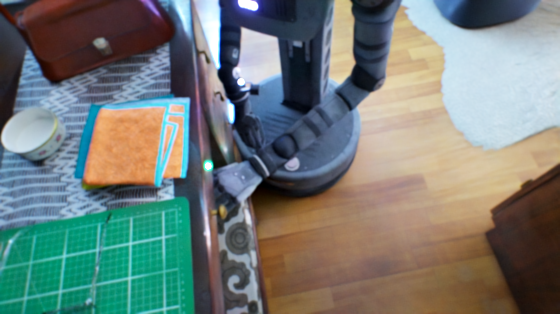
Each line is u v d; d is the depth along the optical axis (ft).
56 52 2.160
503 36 5.297
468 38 5.335
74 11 2.059
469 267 3.879
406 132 4.692
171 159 1.912
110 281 1.683
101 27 2.162
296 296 3.853
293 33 2.322
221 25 3.095
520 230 3.338
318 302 3.812
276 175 3.756
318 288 3.876
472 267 3.877
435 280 3.840
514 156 4.442
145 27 2.266
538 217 3.065
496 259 3.900
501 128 4.607
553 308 3.089
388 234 4.096
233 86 3.197
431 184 4.341
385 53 2.384
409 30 5.508
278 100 4.181
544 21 5.388
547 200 2.923
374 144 4.640
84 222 1.827
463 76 5.009
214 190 2.455
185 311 1.602
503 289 3.759
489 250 3.947
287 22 2.250
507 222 3.514
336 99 2.674
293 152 2.657
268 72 5.299
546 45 5.174
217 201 2.463
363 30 2.200
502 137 4.545
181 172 1.878
